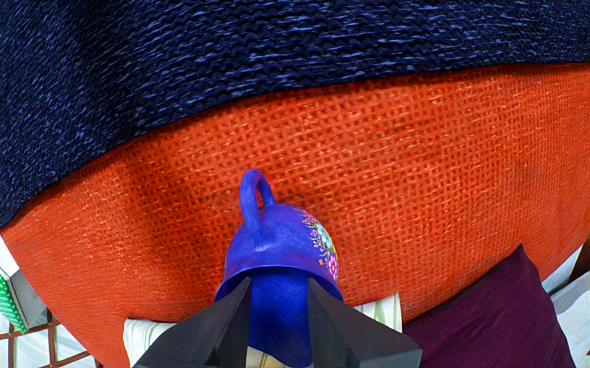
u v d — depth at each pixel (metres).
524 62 0.186
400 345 0.060
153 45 0.192
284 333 0.194
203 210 0.264
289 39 0.193
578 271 0.401
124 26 0.183
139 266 0.306
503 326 0.226
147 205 0.266
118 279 0.324
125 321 0.338
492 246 0.291
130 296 0.335
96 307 0.354
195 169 0.247
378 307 0.228
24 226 0.286
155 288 0.319
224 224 0.271
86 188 0.264
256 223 0.156
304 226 0.190
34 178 0.237
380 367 0.054
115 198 0.267
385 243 0.281
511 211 0.272
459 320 0.264
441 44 0.189
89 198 0.270
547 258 0.312
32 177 0.236
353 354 0.059
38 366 0.694
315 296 0.106
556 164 0.247
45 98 0.202
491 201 0.265
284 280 0.258
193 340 0.061
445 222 0.272
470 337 0.240
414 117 0.228
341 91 0.220
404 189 0.256
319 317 0.097
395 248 0.284
